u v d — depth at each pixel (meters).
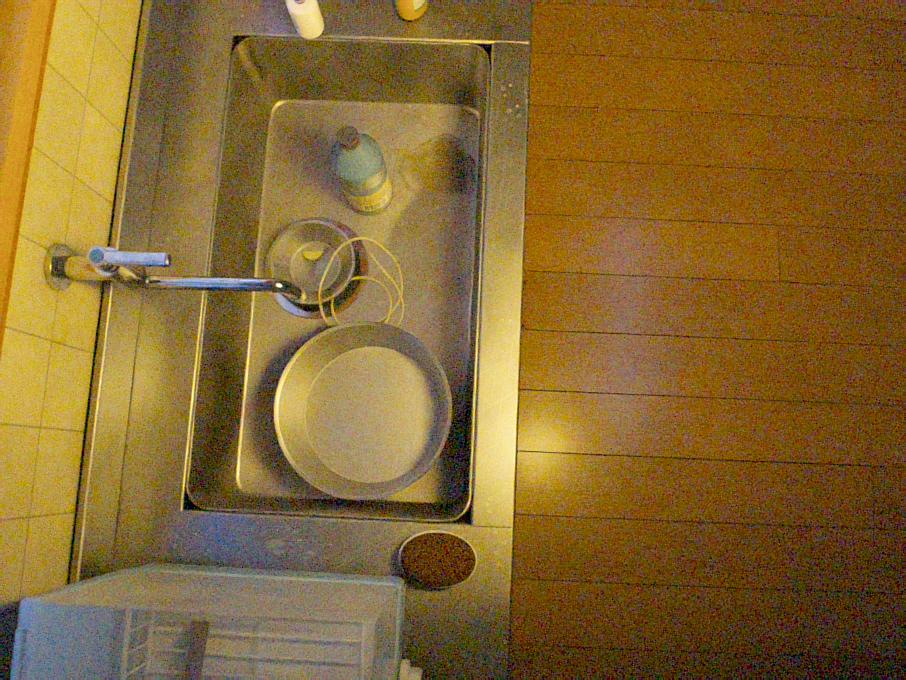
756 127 2.026
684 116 2.033
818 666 1.801
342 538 1.050
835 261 1.964
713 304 1.948
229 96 1.163
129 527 1.055
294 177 1.334
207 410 1.126
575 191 2.001
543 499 1.873
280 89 1.324
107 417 1.016
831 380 1.914
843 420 1.897
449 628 1.030
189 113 1.156
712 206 1.991
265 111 1.331
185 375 1.090
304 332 1.289
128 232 1.054
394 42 1.173
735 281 1.958
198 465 1.100
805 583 1.833
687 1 2.089
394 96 1.333
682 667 1.805
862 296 1.948
